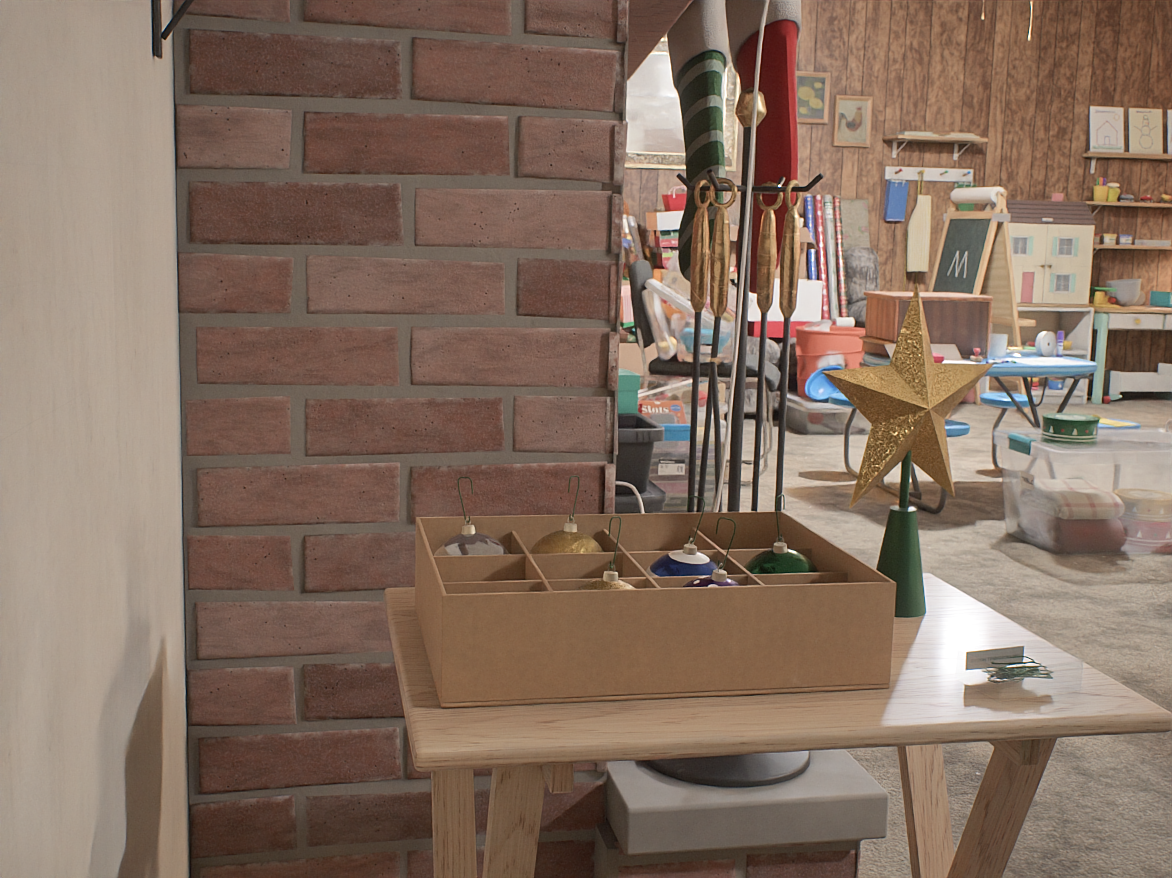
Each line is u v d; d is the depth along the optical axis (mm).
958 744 2608
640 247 7246
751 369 5115
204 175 1254
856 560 980
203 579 1310
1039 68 7939
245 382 1289
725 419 6928
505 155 1302
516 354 1334
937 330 5002
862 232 7748
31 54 612
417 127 1282
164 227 1154
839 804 1387
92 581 772
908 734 861
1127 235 8074
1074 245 7796
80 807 729
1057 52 7945
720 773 1411
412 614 1078
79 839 725
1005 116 7944
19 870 579
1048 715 888
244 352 1284
